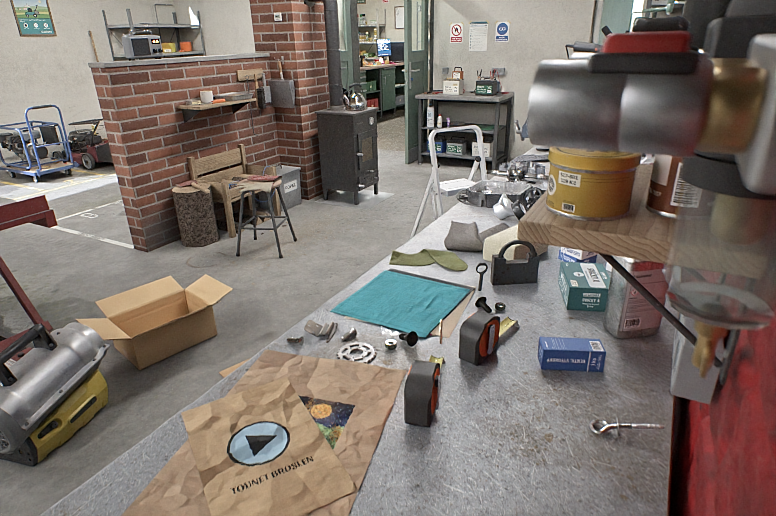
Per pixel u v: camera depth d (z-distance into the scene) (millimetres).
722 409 548
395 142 7305
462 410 767
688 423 763
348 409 773
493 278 1134
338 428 736
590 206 490
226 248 3758
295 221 4274
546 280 1159
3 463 1880
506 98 5471
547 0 5196
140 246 3747
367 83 8913
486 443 704
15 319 2861
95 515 611
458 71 5744
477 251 1322
